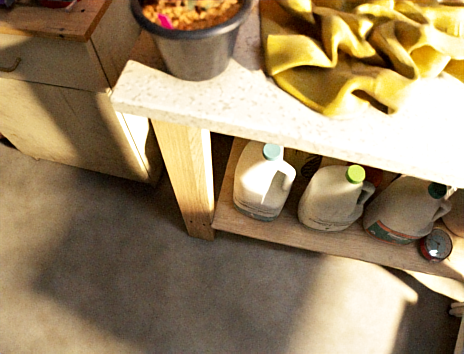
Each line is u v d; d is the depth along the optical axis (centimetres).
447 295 117.2
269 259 122.6
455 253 100.5
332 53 44.5
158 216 128.2
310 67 47.9
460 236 101.9
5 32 60.4
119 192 131.6
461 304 107.7
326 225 96.7
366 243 101.8
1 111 96.4
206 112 45.3
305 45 44.9
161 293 117.3
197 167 69.8
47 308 113.8
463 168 42.8
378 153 43.5
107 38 68.8
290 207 106.0
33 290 116.1
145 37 50.7
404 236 92.6
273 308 115.9
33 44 64.3
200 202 88.7
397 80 41.3
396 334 112.1
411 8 46.7
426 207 80.1
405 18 45.6
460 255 100.2
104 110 82.9
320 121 45.1
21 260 120.2
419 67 47.1
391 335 112.0
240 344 111.1
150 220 127.5
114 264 120.8
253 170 84.1
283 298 117.3
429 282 119.2
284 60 45.2
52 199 130.0
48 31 58.3
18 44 65.2
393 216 86.2
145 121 104.4
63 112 88.4
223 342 111.3
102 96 77.2
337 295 117.7
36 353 107.5
